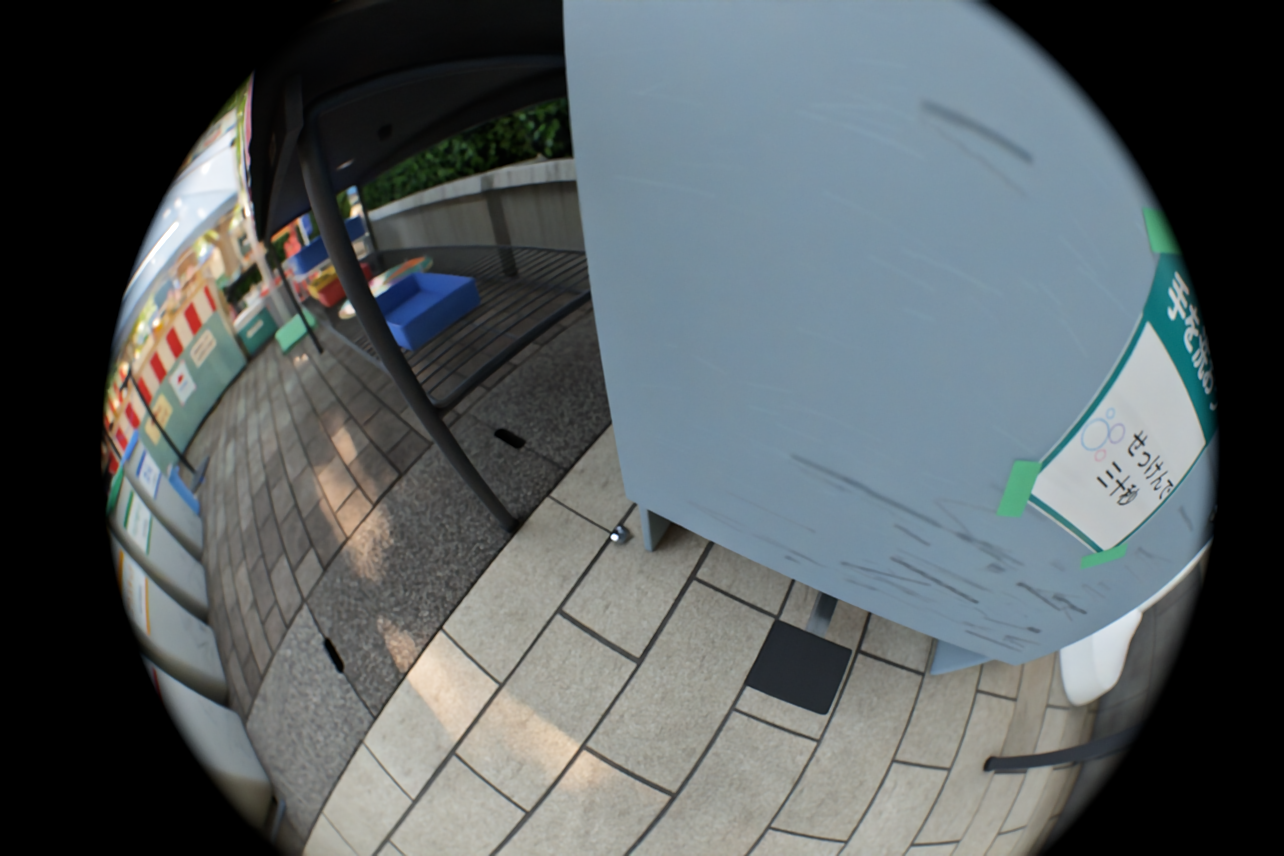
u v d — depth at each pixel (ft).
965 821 0.498
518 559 1.745
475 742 1.111
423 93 0.728
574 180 2.454
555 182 2.540
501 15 0.292
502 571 1.699
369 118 0.675
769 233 0.391
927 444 0.470
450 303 1.490
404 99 0.683
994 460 0.398
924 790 0.783
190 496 1.481
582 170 0.434
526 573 1.697
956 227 0.242
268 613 1.255
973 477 0.445
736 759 1.112
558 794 0.991
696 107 0.292
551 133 2.288
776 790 0.987
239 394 3.313
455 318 1.562
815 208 0.333
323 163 0.376
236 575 1.338
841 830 0.766
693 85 0.266
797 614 1.537
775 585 1.641
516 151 3.069
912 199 0.254
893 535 0.657
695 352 0.616
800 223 0.359
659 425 0.832
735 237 0.420
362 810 0.606
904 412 0.462
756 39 0.181
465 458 1.387
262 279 6.610
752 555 1.064
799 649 1.011
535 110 2.124
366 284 0.734
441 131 1.714
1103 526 0.256
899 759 0.961
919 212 0.260
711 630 1.517
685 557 1.756
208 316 2.328
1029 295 0.224
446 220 3.544
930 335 0.358
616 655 1.448
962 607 0.669
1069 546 0.345
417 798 0.818
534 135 2.371
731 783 1.035
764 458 0.720
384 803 0.712
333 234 0.545
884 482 0.578
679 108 0.301
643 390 0.769
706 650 1.457
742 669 1.389
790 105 0.242
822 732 1.154
